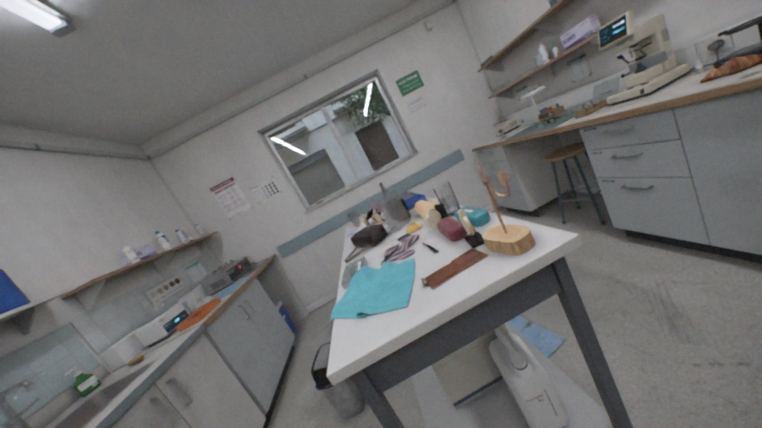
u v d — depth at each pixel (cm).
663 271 129.7
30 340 124.4
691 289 115.1
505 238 59.7
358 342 56.8
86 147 204.5
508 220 75.8
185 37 168.2
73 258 158.1
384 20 269.3
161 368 114.7
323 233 292.0
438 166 296.0
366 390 56.7
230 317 174.9
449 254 74.3
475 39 276.2
